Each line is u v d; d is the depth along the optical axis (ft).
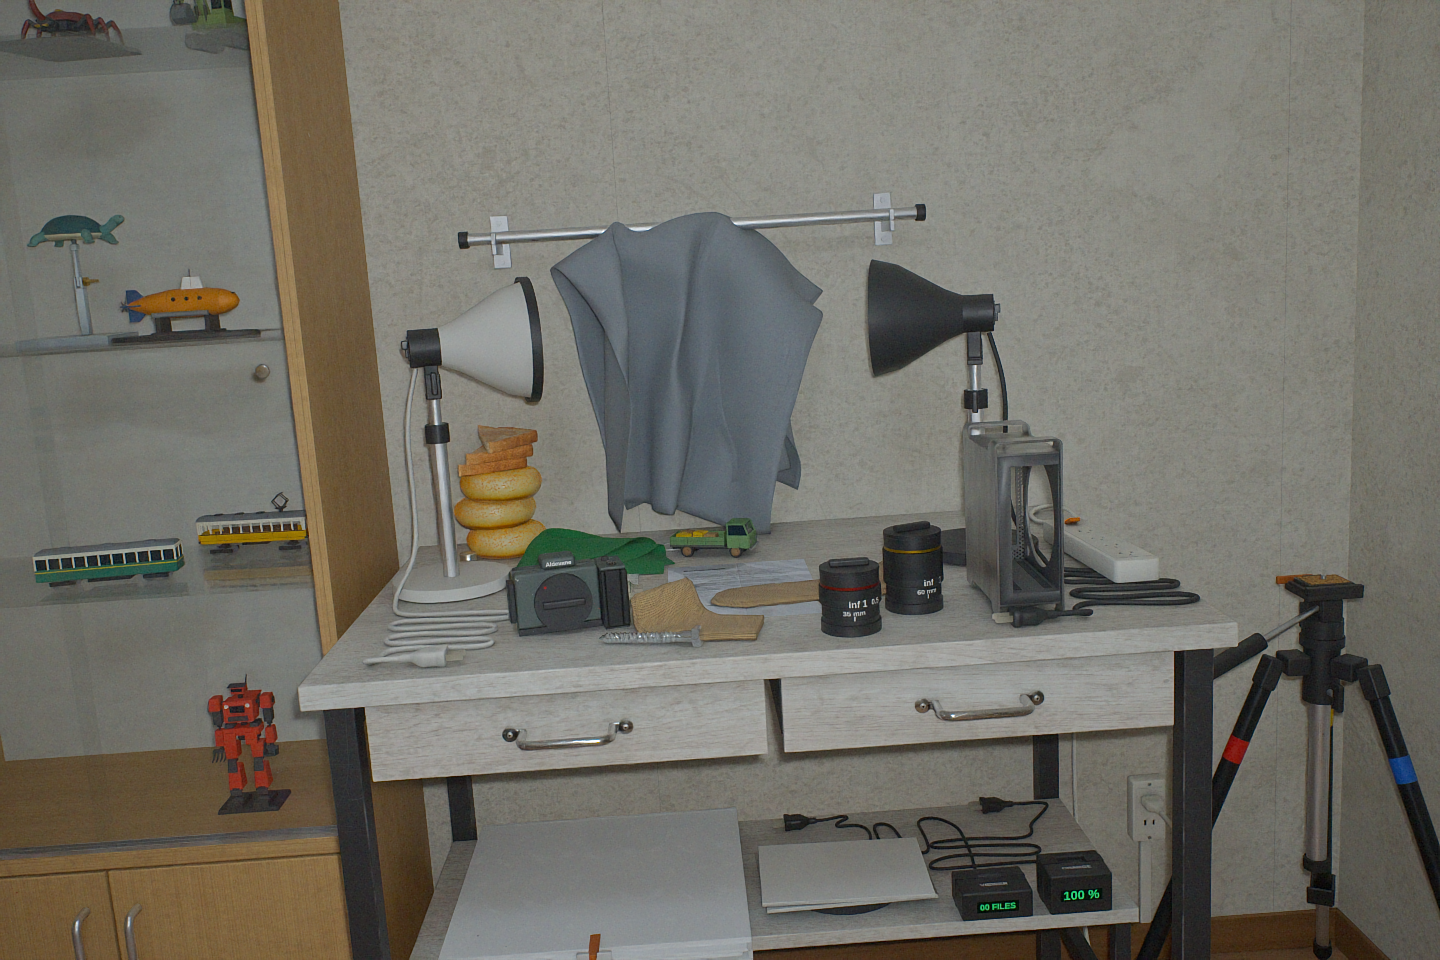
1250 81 5.591
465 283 5.626
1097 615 4.127
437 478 4.880
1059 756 6.120
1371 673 4.872
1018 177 5.629
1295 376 5.831
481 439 5.495
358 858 4.075
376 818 5.110
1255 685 5.084
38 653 5.787
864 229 5.645
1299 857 6.259
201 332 4.569
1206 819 4.154
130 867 4.880
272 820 4.892
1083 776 6.143
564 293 5.423
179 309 4.903
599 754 4.027
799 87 5.528
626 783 6.067
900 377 5.768
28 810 5.290
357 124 5.490
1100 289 5.729
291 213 4.494
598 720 4.007
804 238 5.643
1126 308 5.749
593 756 4.028
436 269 5.611
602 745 4.022
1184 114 5.606
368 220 5.563
